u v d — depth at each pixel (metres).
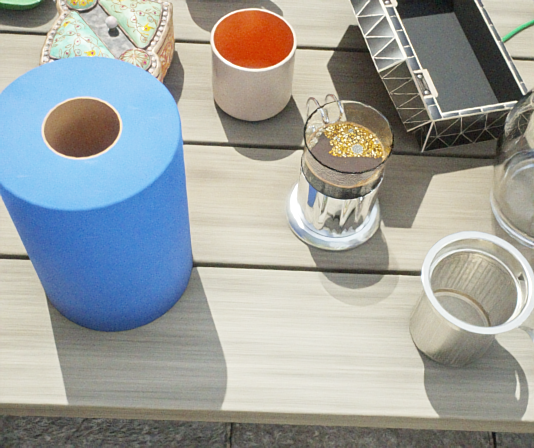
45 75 0.534
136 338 0.645
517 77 0.748
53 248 0.529
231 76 0.710
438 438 1.383
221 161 0.742
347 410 0.622
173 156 0.506
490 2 0.872
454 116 0.719
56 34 0.726
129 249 0.538
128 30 0.732
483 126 0.745
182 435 1.364
